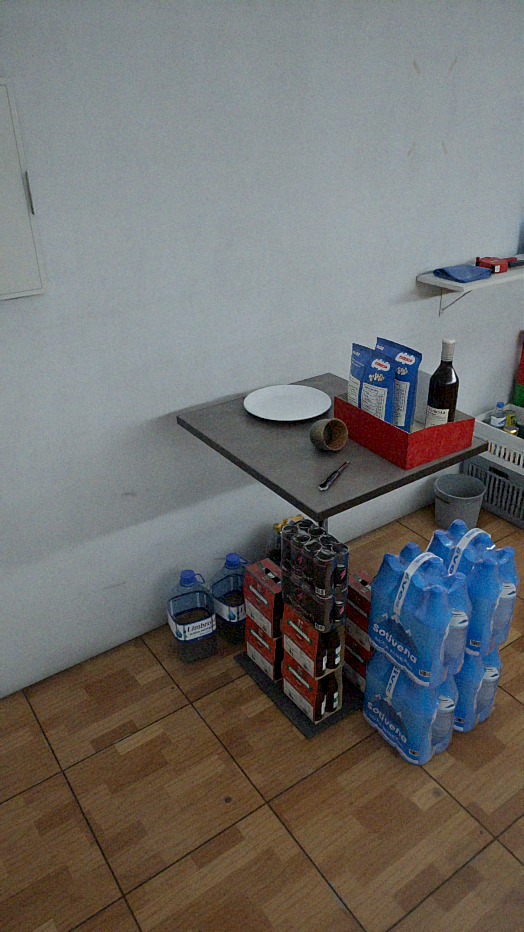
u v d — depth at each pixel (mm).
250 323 2298
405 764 2043
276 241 2231
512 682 2317
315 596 1935
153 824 1892
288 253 2277
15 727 2200
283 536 1980
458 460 1788
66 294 1899
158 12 1752
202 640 2395
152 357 2133
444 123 2447
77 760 2084
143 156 1873
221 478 2494
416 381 1763
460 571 2022
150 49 1776
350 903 1694
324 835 1852
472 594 1895
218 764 2059
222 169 2023
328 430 1842
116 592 2418
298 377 2518
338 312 2507
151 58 1786
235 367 2334
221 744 2125
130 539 2362
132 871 1778
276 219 2198
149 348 2115
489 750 2079
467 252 2784
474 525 3127
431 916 1663
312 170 2204
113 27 1705
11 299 1819
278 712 2228
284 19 1953
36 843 1852
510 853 1798
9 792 1992
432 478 3265
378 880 1742
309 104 2105
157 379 2175
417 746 1993
